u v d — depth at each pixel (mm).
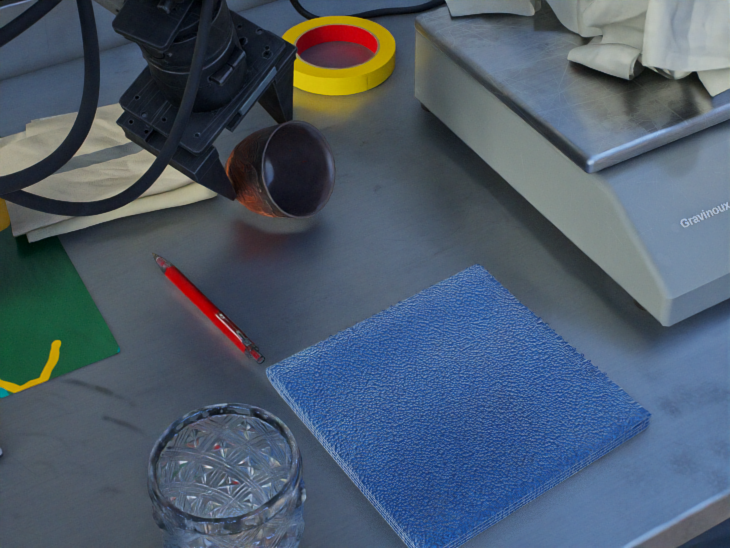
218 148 949
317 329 789
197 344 780
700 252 767
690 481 687
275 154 893
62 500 684
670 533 671
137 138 780
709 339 775
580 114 796
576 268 831
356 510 675
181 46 678
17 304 811
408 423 711
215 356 771
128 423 728
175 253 851
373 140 954
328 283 824
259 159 820
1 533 667
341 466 697
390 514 659
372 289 818
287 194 890
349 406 721
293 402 727
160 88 752
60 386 753
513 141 853
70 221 861
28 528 670
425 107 984
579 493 682
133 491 688
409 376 741
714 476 690
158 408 737
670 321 766
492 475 679
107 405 740
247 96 762
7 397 747
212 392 747
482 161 930
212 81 725
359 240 859
